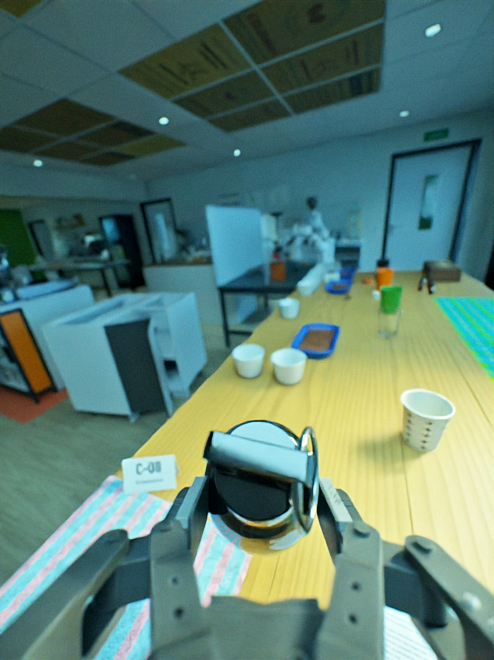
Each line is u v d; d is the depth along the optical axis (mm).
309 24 1682
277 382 653
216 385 666
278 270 2738
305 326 903
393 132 3979
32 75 1890
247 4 1467
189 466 445
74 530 359
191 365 2232
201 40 1727
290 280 2725
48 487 1512
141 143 3546
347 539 91
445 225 4227
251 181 5113
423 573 80
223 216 2795
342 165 4403
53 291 2393
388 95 2814
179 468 443
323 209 4776
